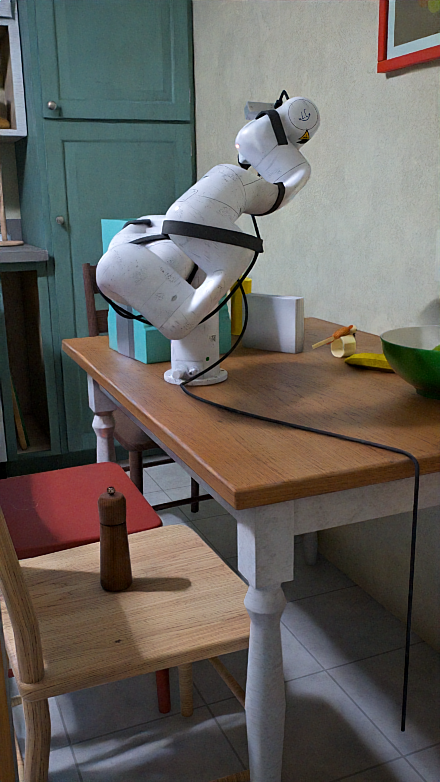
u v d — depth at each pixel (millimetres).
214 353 1420
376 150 1812
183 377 1412
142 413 1252
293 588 2123
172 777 1441
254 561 1002
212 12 2605
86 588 1267
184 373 1397
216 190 1107
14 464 3001
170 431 1134
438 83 1581
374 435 1097
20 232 3246
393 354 1258
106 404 1858
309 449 1042
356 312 1978
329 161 2014
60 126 2659
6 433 2863
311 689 1690
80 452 3098
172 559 1362
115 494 1236
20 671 1020
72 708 1641
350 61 1869
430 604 1823
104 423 1871
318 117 1270
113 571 1242
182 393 1348
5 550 963
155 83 2754
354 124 1885
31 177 2864
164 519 2590
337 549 2223
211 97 2699
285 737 1542
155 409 1250
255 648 1060
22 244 3010
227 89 2564
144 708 1637
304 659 1799
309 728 1567
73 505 1609
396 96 1717
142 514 1557
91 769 1465
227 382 1421
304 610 2010
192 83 2825
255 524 987
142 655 1079
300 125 1257
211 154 2760
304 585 2138
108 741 1540
